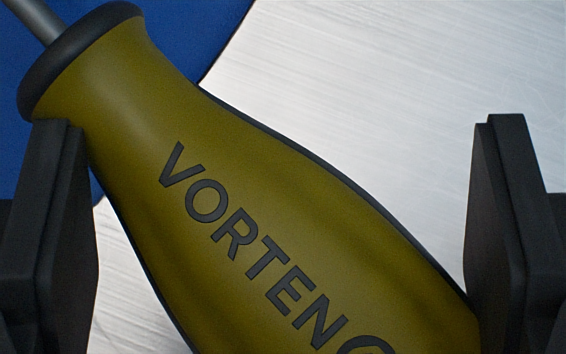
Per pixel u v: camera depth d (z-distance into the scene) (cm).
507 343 17.7
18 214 17.9
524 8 28.2
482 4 28.3
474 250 20.3
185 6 28.7
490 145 19.4
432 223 27.9
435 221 27.9
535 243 17.3
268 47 28.6
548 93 28.0
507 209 18.1
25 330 17.2
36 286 17.1
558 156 27.8
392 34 28.4
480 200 19.6
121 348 28.2
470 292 20.8
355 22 28.5
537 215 17.8
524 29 28.2
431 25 28.4
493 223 18.4
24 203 18.1
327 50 28.5
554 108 27.9
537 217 17.7
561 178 27.7
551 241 17.3
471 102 28.1
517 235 17.6
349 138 28.2
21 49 28.9
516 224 17.8
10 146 28.7
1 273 16.9
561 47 28.0
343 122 28.3
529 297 17.1
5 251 17.2
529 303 17.1
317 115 28.4
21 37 28.9
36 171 18.7
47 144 19.3
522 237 17.4
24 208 18.0
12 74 28.8
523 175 18.5
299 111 28.4
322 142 28.3
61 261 17.9
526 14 28.2
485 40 28.2
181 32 28.6
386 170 28.1
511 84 28.0
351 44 28.5
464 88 28.1
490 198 18.7
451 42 28.3
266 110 28.5
